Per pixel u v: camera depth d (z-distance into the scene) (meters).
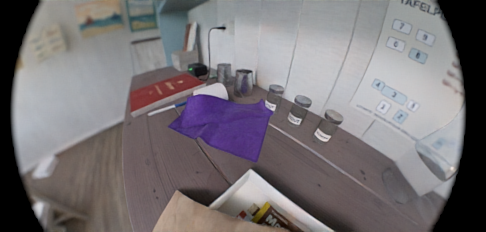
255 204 0.142
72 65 0.695
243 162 0.208
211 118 0.280
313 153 0.221
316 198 0.146
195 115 0.276
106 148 1.065
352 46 0.191
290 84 0.374
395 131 0.158
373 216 0.095
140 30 1.170
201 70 0.568
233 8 0.401
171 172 0.180
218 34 0.545
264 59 0.412
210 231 0.088
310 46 0.272
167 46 0.725
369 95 0.196
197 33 0.699
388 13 0.096
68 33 0.503
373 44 0.152
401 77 0.123
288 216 0.128
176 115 0.315
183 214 0.106
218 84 0.330
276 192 0.131
